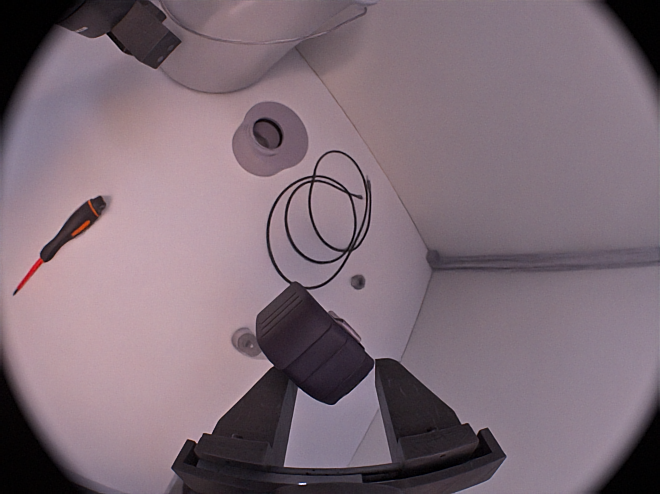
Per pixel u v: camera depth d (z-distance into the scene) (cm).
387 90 43.1
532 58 22.6
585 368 28.4
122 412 17.5
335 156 49.4
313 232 44.3
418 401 10.3
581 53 15.3
